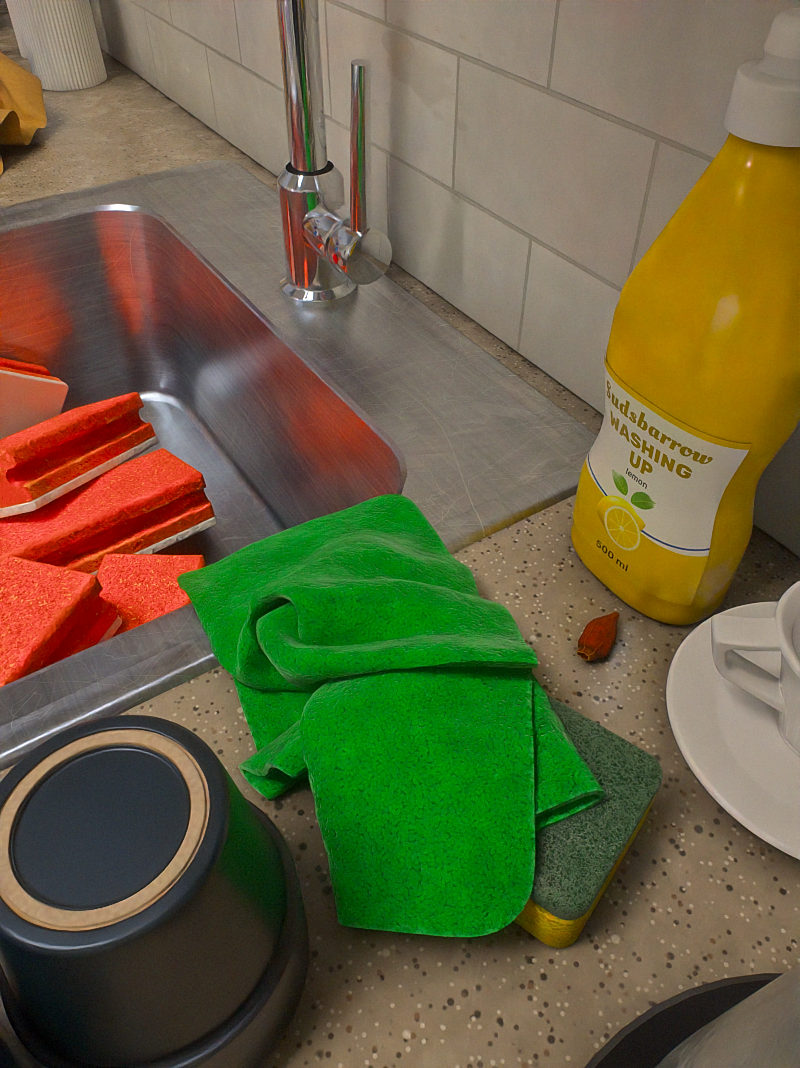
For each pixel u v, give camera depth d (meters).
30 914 0.183
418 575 0.349
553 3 0.386
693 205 0.267
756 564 0.389
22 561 0.506
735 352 0.270
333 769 0.271
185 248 0.626
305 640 0.307
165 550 0.633
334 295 0.551
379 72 0.525
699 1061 0.164
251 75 0.678
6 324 0.678
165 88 0.855
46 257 0.667
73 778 0.208
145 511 0.588
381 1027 0.252
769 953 0.267
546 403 0.473
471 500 0.417
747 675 0.300
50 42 0.845
